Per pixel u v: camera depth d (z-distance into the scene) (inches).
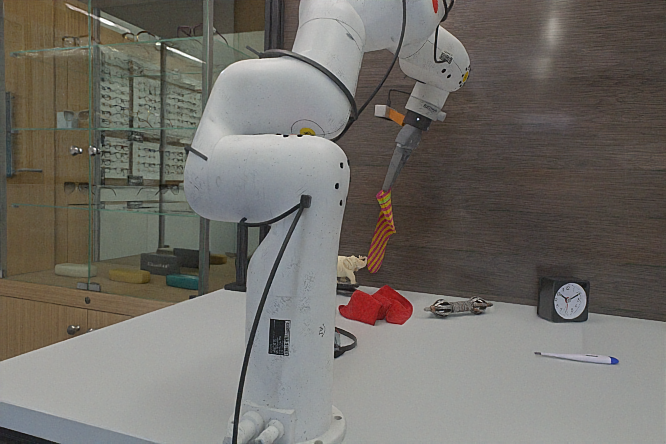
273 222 17.82
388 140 48.47
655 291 40.79
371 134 49.09
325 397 19.27
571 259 42.94
